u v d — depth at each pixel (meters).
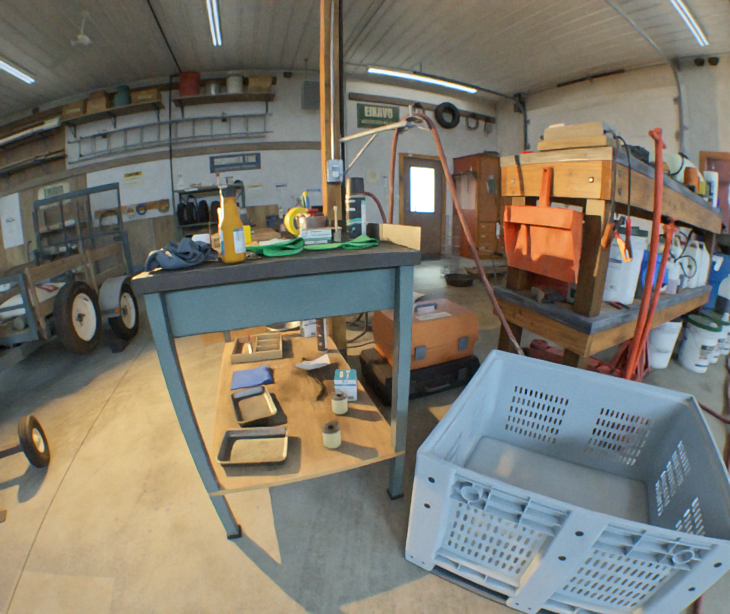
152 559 0.696
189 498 0.963
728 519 0.298
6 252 3.512
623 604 0.408
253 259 0.650
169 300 0.605
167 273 0.559
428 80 4.938
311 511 0.963
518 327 1.535
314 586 0.699
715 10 1.044
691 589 0.285
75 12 1.525
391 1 2.645
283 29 3.169
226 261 0.605
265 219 5.263
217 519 0.894
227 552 0.778
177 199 4.614
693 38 1.631
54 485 0.852
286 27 3.128
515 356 1.046
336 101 1.501
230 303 0.656
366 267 0.699
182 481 1.037
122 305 2.333
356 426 1.064
